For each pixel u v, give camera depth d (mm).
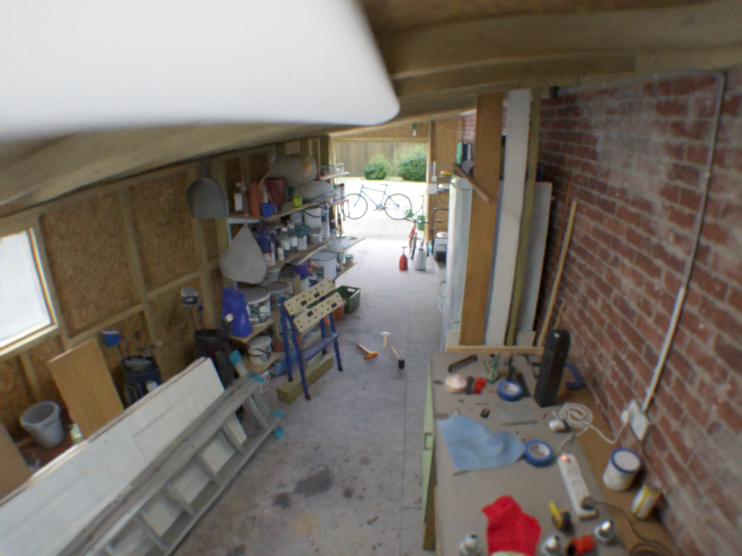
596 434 1514
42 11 66
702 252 1007
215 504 2222
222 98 223
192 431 2198
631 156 1435
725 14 669
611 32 721
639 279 1400
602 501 1183
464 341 2244
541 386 1700
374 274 6052
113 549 1643
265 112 350
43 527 1395
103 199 2219
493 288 2344
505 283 2324
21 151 868
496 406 1724
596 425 1566
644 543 991
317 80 291
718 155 909
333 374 3624
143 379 2258
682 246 1115
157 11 92
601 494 1213
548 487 1283
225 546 1939
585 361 1878
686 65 951
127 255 2446
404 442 2798
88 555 1397
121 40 95
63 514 1482
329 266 3816
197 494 2208
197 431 2189
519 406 1729
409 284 5668
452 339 2574
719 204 921
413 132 6711
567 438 1513
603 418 1611
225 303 2803
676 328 1135
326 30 207
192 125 897
